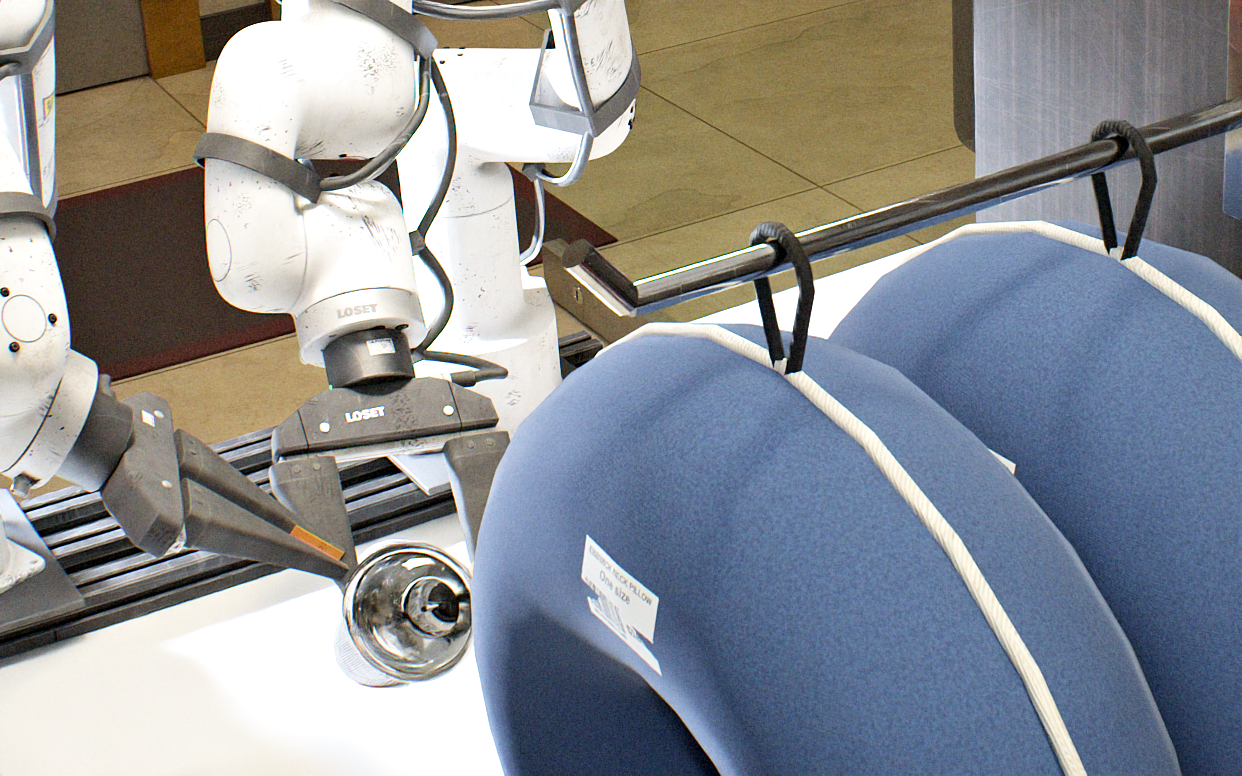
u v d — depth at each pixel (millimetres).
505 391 1654
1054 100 708
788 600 496
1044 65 709
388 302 1349
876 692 481
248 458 1663
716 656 504
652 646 523
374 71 1372
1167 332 568
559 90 1582
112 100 4641
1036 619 495
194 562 1520
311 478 1304
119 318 3669
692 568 513
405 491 1610
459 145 1608
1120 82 679
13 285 1100
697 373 553
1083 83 694
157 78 4754
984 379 587
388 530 1607
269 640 1481
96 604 1482
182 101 4627
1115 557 548
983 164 747
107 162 4324
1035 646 490
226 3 4855
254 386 3457
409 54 1399
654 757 622
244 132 1331
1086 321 580
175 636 1483
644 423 546
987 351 591
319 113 1350
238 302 1342
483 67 1608
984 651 486
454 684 1434
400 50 1389
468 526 1324
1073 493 558
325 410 1325
